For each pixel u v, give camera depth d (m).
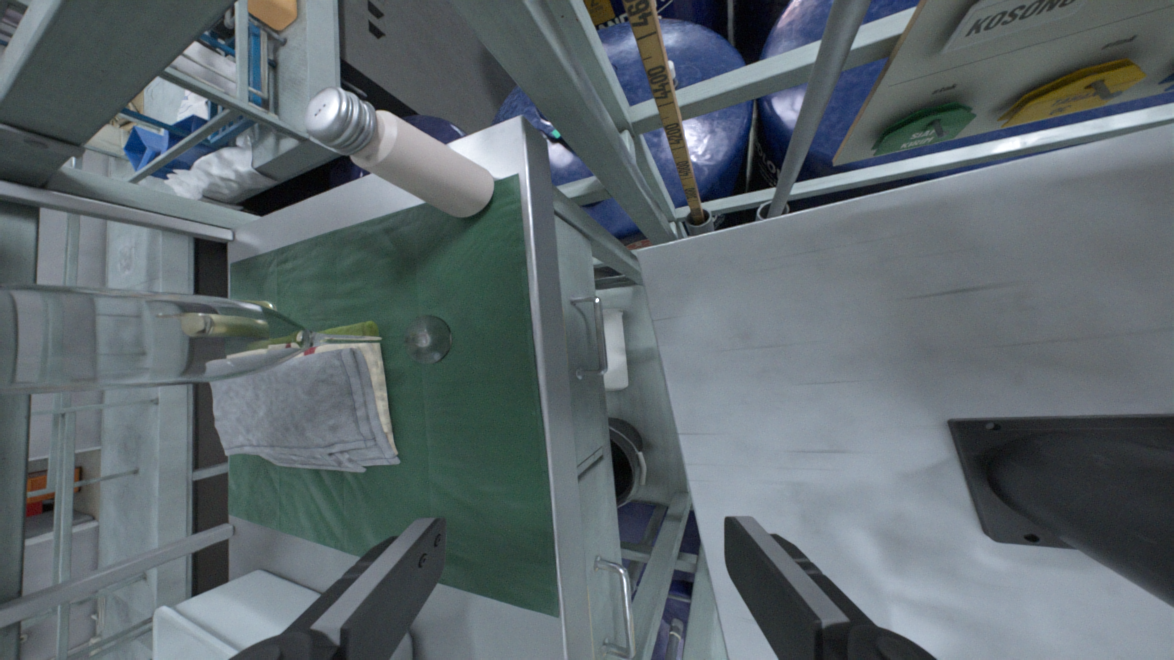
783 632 0.065
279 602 0.322
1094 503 0.116
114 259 3.270
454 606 0.267
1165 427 0.142
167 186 2.806
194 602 0.326
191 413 2.853
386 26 2.718
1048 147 0.507
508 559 0.247
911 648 0.051
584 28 0.276
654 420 0.919
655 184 0.549
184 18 0.180
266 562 0.379
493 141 0.270
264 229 0.410
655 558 0.616
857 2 0.182
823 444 0.195
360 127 0.177
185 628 0.290
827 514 0.193
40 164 0.297
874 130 0.415
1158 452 0.124
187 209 0.423
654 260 0.239
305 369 0.279
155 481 2.667
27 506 3.432
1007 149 0.513
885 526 0.182
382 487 0.305
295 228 0.382
